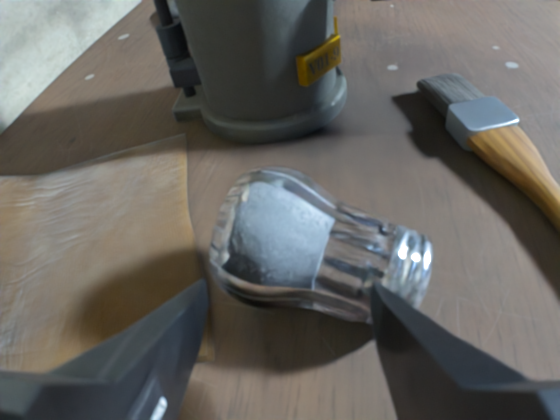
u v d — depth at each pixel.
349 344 0.154
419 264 0.130
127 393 0.073
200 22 0.209
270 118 0.248
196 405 0.145
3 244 0.220
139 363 0.078
